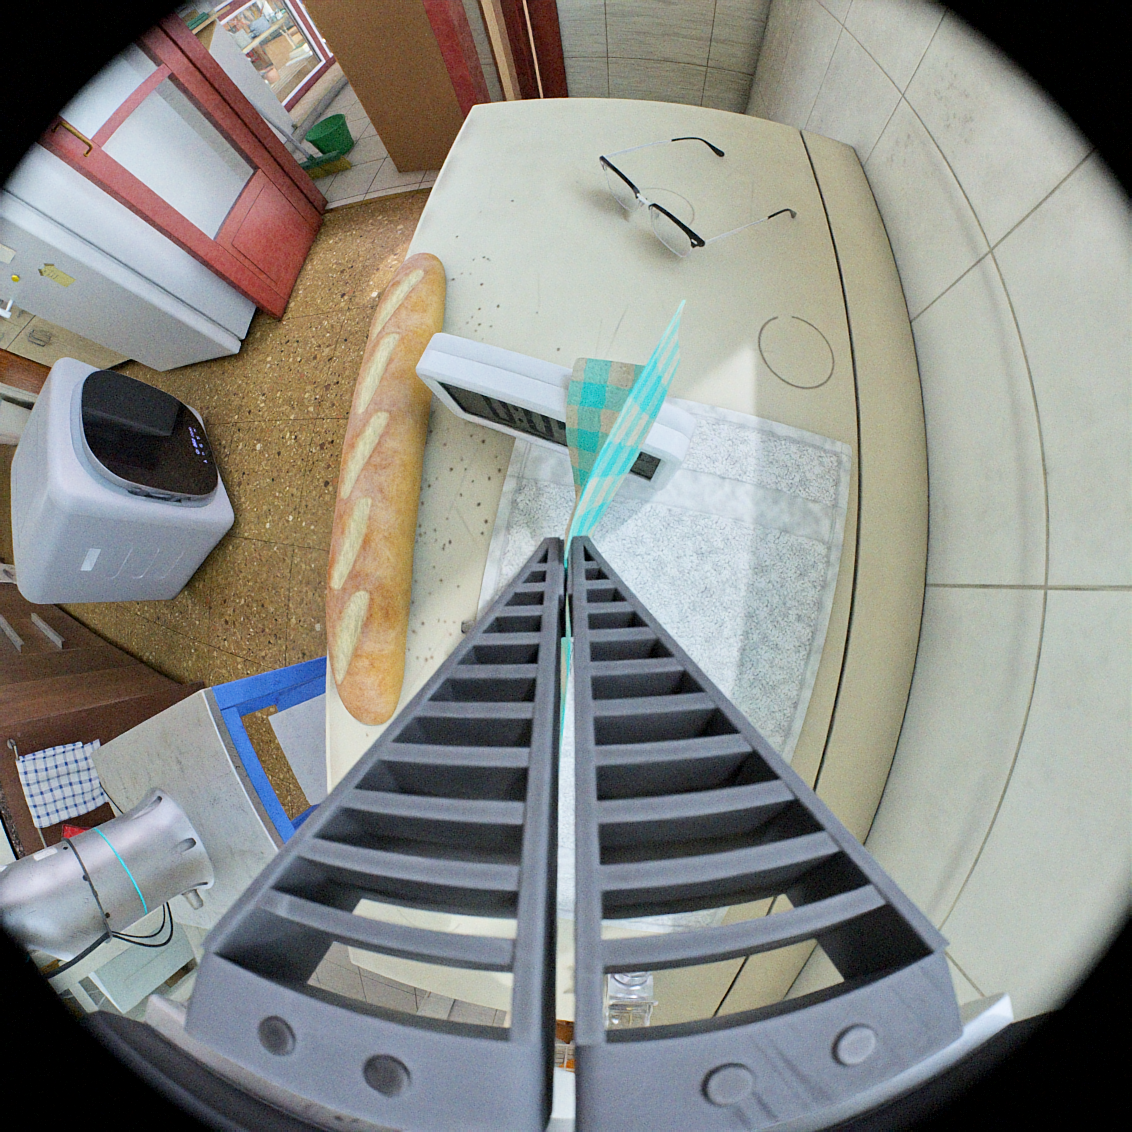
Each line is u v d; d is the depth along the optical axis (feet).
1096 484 0.344
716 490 0.939
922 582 0.886
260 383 3.867
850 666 0.900
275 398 3.827
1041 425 0.478
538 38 1.669
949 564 0.799
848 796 0.880
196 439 3.415
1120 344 0.222
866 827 0.866
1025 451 0.535
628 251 0.998
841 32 0.584
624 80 2.086
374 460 0.870
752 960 0.872
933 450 0.874
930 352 0.842
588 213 1.015
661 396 0.477
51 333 2.432
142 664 3.547
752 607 0.920
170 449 2.944
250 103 1.957
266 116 2.462
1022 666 0.511
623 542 0.955
